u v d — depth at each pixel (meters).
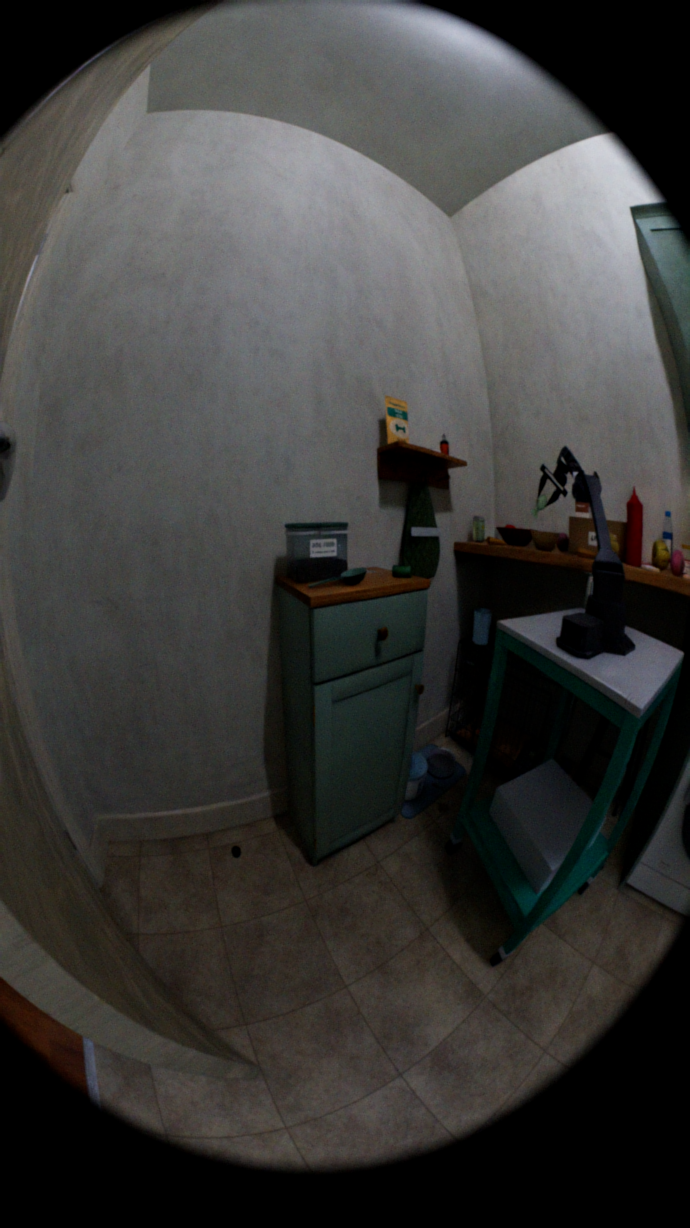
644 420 0.437
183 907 0.574
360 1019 0.285
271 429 0.852
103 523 0.668
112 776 0.730
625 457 0.591
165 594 0.775
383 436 1.032
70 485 0.603
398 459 1.054
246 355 0.782
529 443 1.132
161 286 0.615
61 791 0.500
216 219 0.628
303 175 0.706
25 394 0.414
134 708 0.758
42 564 0.582
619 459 0.627
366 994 0.353
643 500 0.527
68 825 0.478
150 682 0.777
